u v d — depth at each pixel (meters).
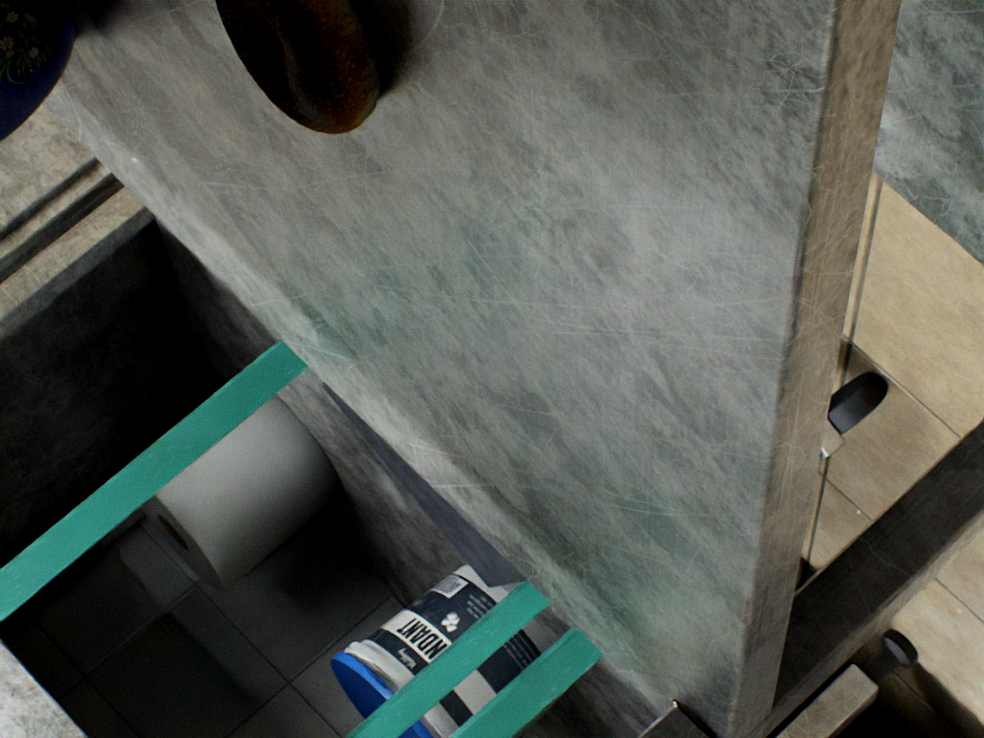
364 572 3.446
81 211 2.932
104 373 3.241
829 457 2.458
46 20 1.317
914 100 1.387
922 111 1.388
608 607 1.285
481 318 1.129
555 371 1.097
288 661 3.392
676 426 1.022
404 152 1.060
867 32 0.722
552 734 3.188
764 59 0.745
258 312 1.451
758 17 0.730
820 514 2.575
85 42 1.352
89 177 2.946
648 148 0.857
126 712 3.368
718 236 0.860
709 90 0.789
